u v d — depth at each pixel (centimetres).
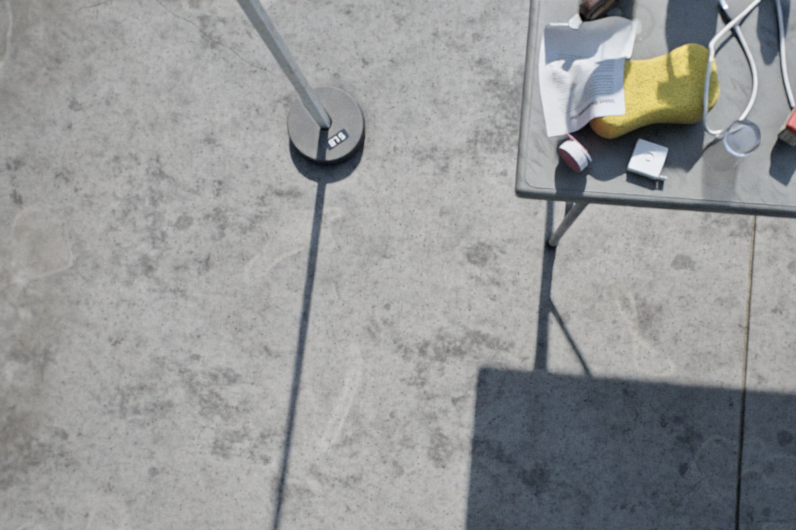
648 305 180.2
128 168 182.0
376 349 179.6
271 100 183.1
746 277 180.5
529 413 178.7
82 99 183.0
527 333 179.8
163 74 183.4
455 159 182.2
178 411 178.7
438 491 177.6
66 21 184.1
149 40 183.9
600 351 179.5
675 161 106.6
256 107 183.0
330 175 182.0
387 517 177.3
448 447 178.2
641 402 178.8
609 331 179.8
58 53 183.6
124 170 182.0
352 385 179.1
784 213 106.7
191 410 178.7
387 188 181.8
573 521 177.2
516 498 177.5
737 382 179.1
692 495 177.5
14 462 178.0
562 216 181.4
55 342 179.6
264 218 181.4
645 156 105.3
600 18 107.5
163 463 178.0
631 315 180.0
